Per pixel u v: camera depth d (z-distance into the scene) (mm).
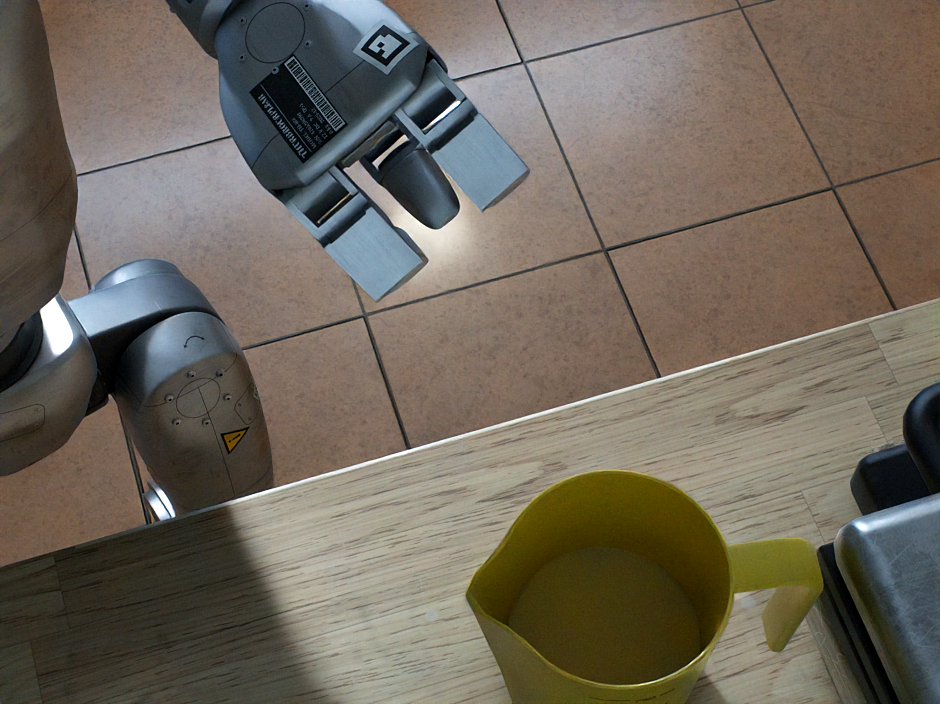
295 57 676
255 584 877
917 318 955
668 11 2236
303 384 1965
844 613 786
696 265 2044
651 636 805
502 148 684
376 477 907
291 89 673
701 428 921
